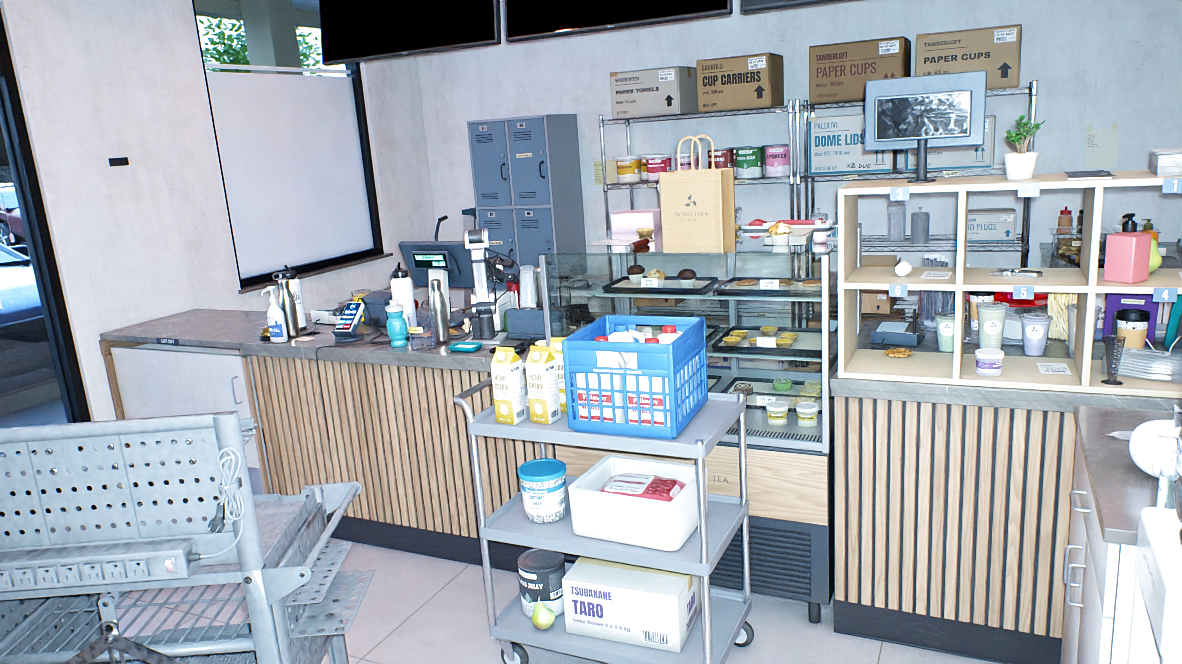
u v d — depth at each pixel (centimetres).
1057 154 464.1
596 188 588.0
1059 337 282.7
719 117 539.1
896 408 256.1
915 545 265.3
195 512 168.6
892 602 271.6
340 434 360.1
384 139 595.9
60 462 165.5
